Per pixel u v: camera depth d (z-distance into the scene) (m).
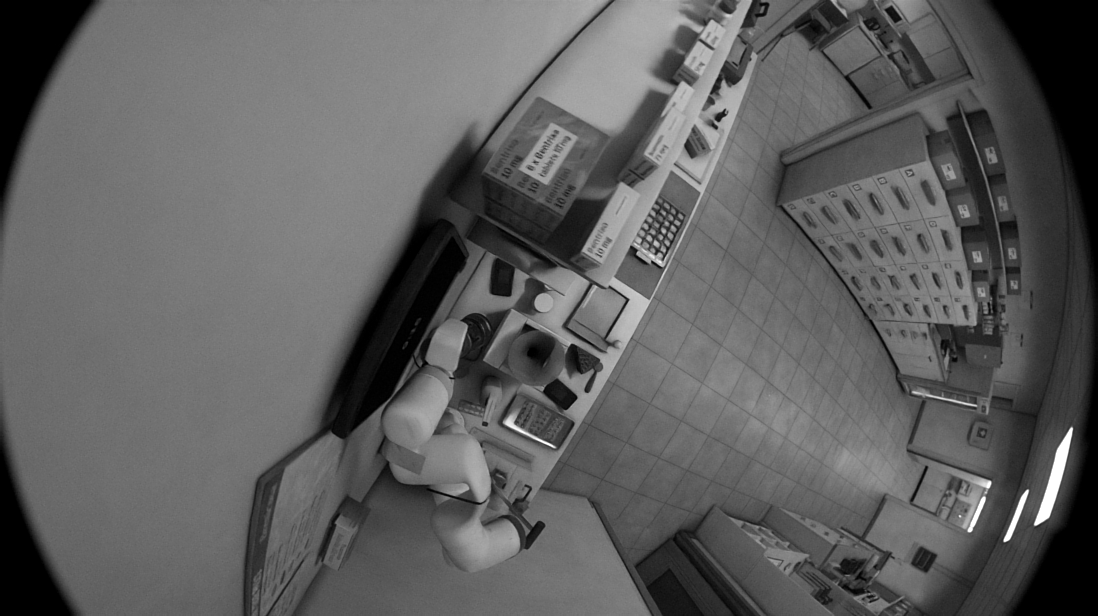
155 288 0.069
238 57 0.055
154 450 0.081
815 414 2.497
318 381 0.298
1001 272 0.822
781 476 2.470
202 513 0.130
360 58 0.115
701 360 2.231
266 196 0.118
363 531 1.106
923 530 1.965
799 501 2.565
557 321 1.143
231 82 0.060
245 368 0.160
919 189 1.012
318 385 0.302
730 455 2.334
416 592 0.898
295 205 0.144
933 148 0.796
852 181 1.462
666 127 0.328
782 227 2.311
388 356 0.365
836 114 2.454
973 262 0.930
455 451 0.404
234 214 0.102
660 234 1.178
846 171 1.535
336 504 0.686
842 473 2.692
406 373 0.870
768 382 2.354
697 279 2.194
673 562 2.050
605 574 1.319
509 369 0.912
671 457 2.241
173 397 0.095
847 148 1.555
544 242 0.403
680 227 1.172
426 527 1.317
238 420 0.167
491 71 0.264
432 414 0.405
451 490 0.721
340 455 0.499
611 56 0.402
